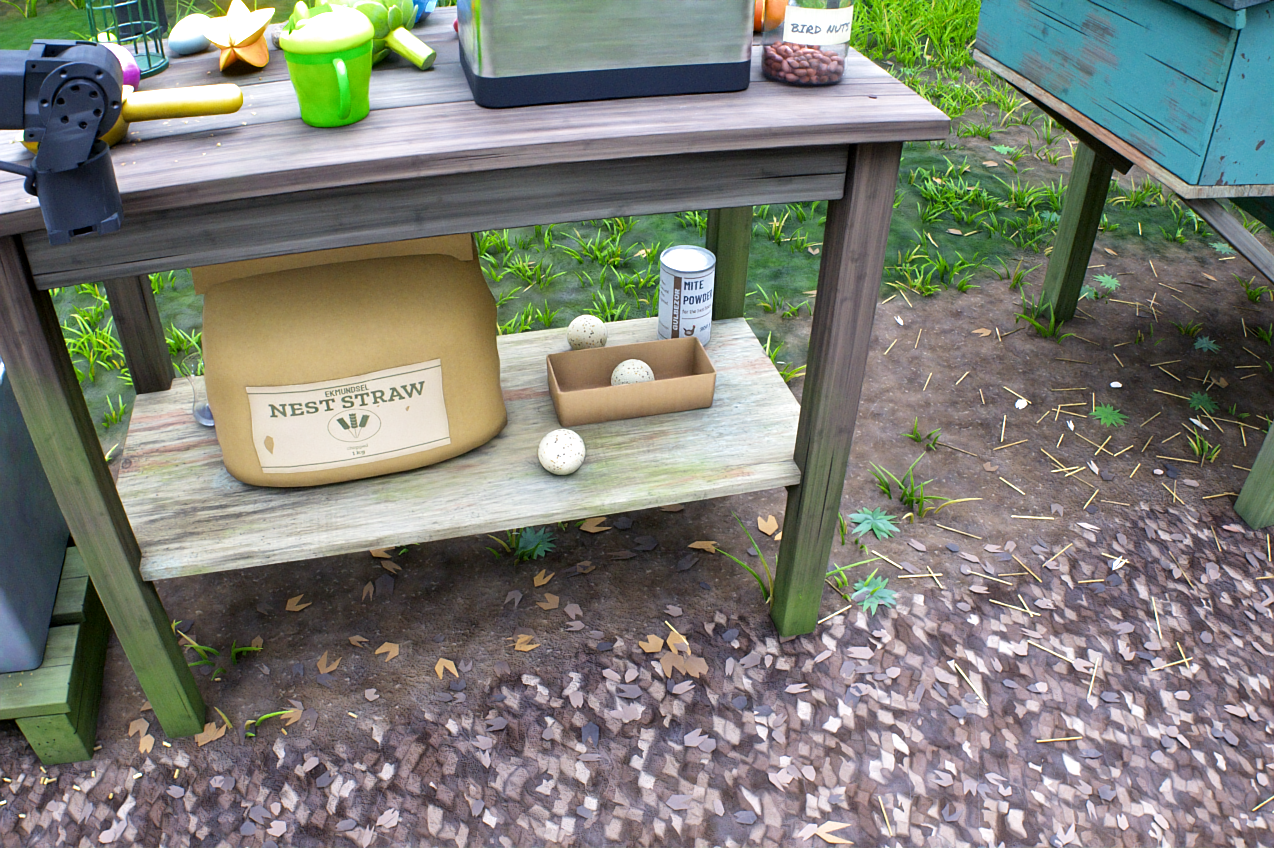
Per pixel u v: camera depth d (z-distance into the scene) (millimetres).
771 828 1132
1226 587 1444
